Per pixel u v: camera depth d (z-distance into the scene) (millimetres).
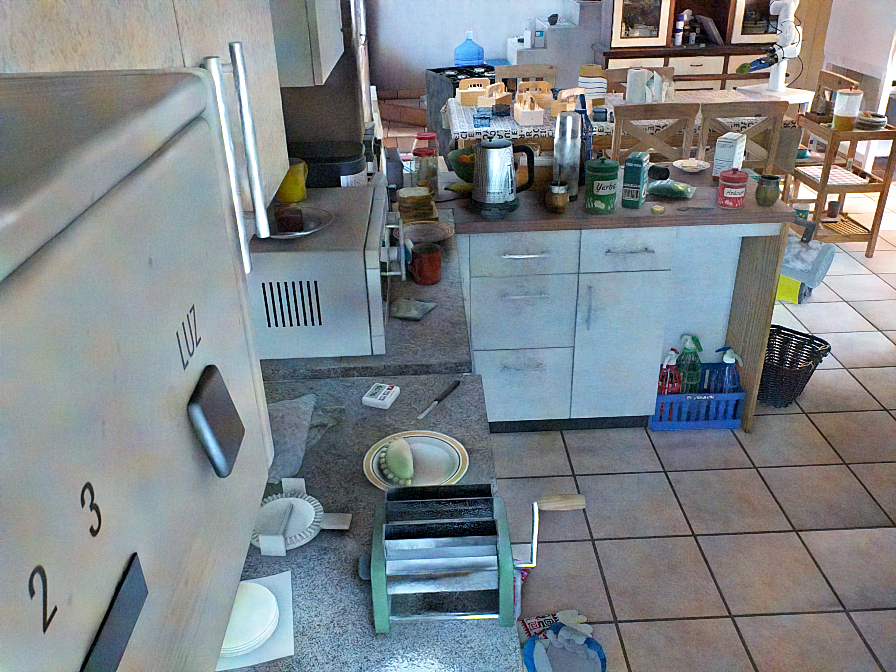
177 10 581
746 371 2979
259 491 237
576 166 2658
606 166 2530
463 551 1057
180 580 163
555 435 3035
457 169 2888
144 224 150
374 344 1722
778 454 2892
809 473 2788
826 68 6172
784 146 4519
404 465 1376
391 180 2828
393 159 2815
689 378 3079
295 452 1416
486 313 2730
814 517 2582
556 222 2559
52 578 109
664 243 2631
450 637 1077
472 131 4336
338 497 1351
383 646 1067
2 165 118
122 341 137
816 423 3065
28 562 103
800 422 3073
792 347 3295
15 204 104
